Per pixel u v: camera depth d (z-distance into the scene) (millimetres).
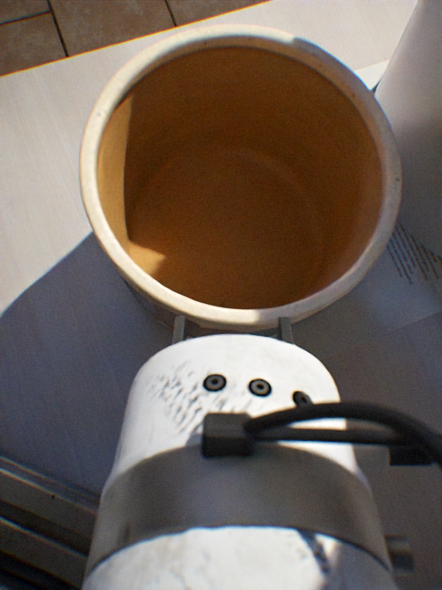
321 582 91
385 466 150
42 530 282
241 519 98
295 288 340
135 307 347
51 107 374
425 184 315
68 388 332
